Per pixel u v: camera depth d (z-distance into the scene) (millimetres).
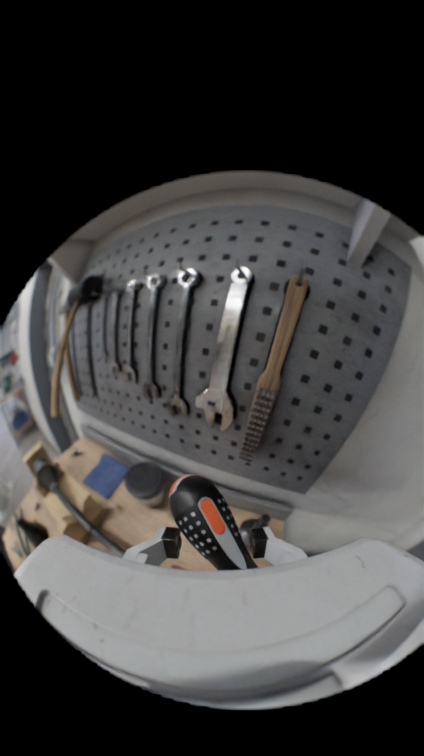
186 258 115
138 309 169
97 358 234
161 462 411
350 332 147
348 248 67
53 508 179
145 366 234
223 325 166
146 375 244
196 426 290
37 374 399
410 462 241
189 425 292
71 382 252
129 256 94
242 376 219
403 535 442
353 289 109
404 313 102
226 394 224
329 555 60
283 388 217
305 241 80
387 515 368
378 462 265
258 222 68
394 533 446
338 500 356
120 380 260
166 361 223
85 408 346
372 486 306
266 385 197
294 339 174
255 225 73
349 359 169
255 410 221
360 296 112
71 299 92
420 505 314
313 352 178
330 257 88
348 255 75
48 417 649
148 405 284
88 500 215
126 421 328
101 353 213
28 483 510
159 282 130
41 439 964
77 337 199
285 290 136
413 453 227
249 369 211
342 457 279
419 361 134
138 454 388
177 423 295
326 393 206
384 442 237
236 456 313
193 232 81
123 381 260
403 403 185
